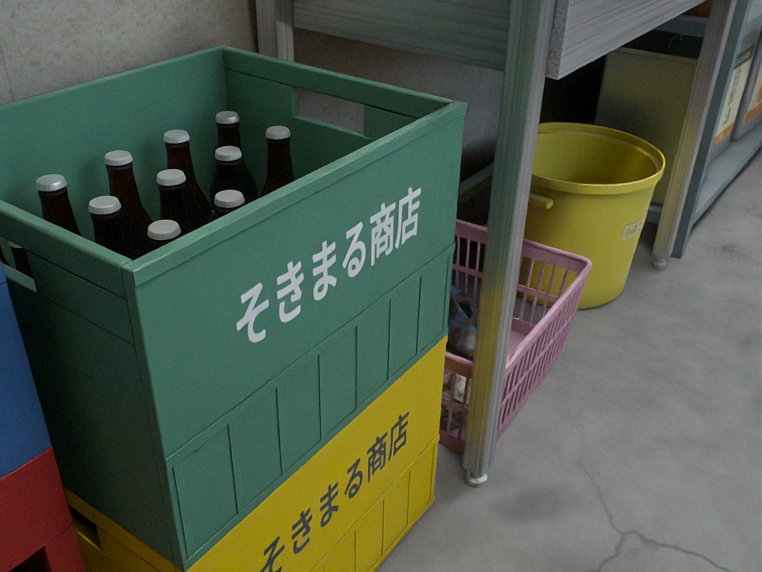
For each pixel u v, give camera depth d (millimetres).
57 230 556
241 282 608
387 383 883
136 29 926
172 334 562
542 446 1262
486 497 1166
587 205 1459
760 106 2254
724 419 1330
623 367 1448
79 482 723
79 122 848
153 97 921
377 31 974
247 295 619
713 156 2057
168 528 653
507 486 1186
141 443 611
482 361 1058
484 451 1132
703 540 1107
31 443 618
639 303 1640
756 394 1390
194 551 672
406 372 916
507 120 878
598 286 1578
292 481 774
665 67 1684
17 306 637
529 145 892
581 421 1317
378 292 798
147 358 549
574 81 2117
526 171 911
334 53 1242
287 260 649
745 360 1476
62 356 628
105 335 569
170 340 562
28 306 625
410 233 814
